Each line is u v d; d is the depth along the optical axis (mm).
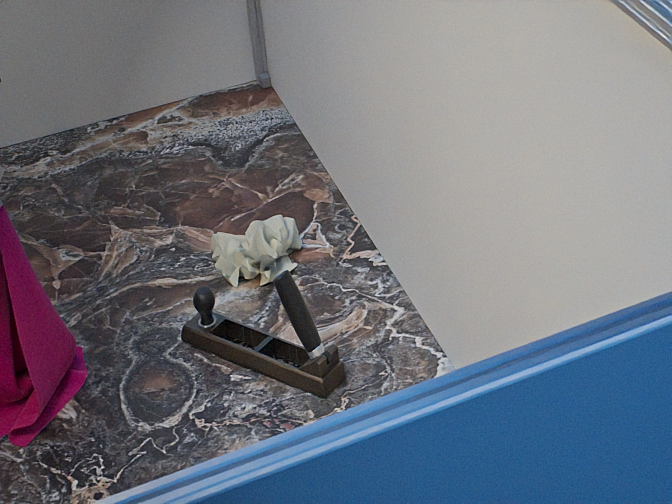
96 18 2528
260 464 748
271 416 1910
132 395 1955
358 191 2260
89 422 1912
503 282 1722
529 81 1516
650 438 861
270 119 2580
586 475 847
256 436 1878
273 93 2662
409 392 792
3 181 2434
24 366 1980
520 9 1499
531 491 831
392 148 2038
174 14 2591
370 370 1982
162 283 2171
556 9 1414
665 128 1252
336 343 2035
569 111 1436
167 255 2233
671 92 1228
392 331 2053
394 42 1926
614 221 1391
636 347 831
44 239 2282
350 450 762
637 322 837
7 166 2475
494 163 1666
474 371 806
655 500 881
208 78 2662
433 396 789
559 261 1543
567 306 1548
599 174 1400
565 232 1511
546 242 1566
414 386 796
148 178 2426
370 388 1950
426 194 1934
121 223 2313
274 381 1970
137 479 1818
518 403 804
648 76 1261
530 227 1602
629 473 863
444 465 795
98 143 2530
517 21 1513
